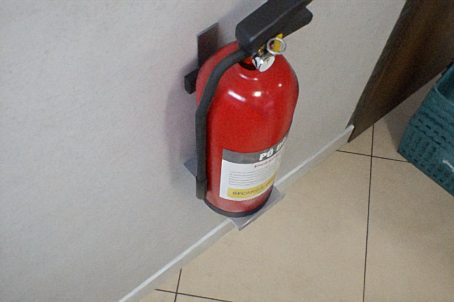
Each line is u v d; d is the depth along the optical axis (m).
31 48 0.651
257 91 0.808
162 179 1.218
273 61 0.786
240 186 1.027
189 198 1.435
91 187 1.021
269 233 1.956
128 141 0.982
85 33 0.694
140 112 0.933
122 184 1.100
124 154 1.009
